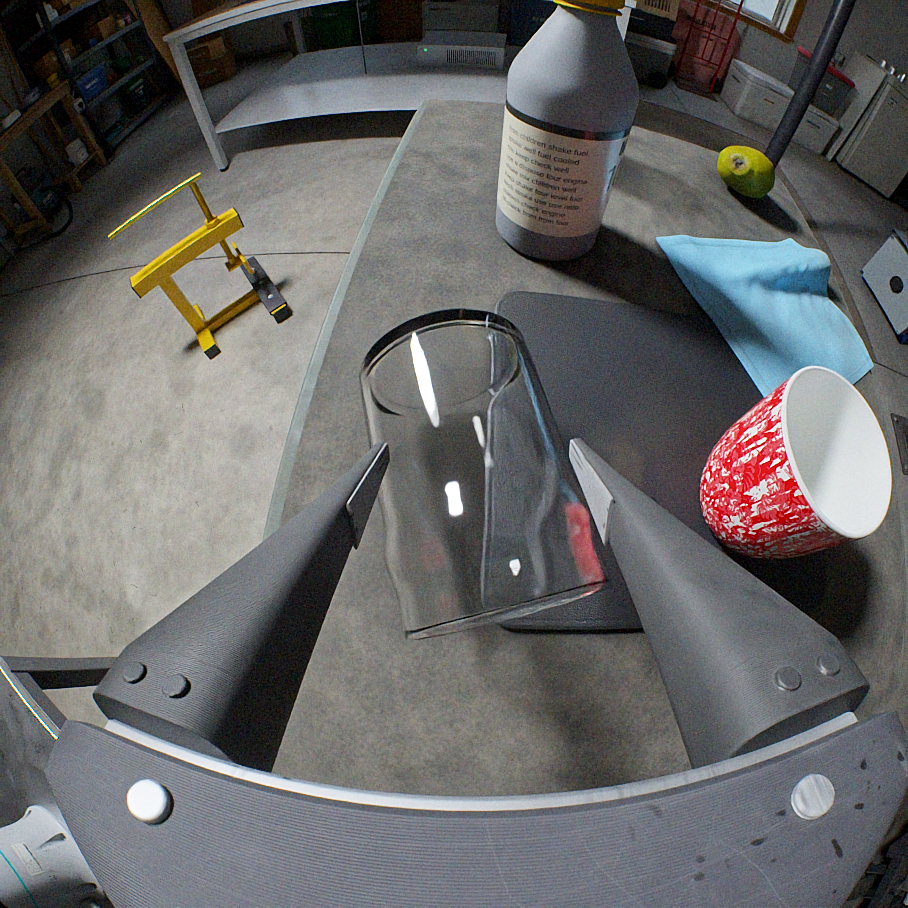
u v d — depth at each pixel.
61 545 0.965
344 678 0.196
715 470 0.198
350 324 0.271
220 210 1.476
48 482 1.038
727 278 0.289
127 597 0.928
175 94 2.279
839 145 1.849
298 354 1.196
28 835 0.134
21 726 0.235
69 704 0.780
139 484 1.047
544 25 0.147
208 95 2.124
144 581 0.949
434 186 0.325
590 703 0.192
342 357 0.261
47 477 1.044
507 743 0.185
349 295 0.280
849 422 0.162
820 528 0.132
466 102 0.395
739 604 0.060
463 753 0.183
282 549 0.085
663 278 0.292
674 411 0.246
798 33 1.374
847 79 1.260
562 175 0.216
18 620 0.852
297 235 1.386
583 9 0.125
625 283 0.288
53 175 1.663
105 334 1.253
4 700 0.242
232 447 1.092
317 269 1.318
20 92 0.920
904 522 1.009
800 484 0.134
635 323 0.269
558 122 0.183
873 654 0.187
